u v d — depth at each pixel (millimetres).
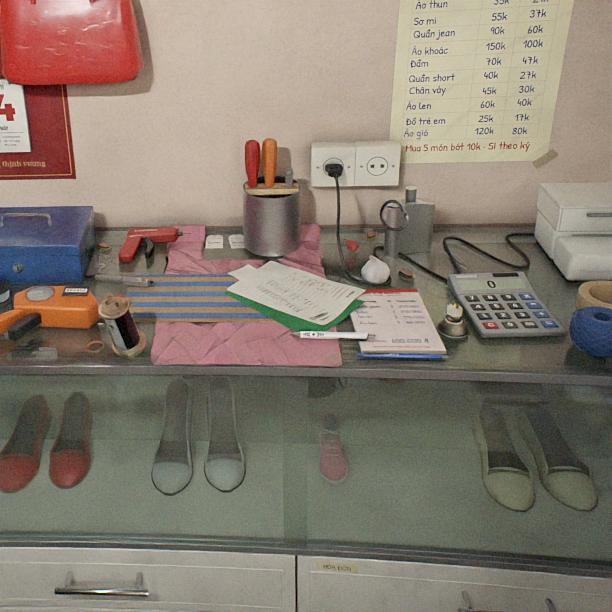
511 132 1668
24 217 1708
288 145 1719
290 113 1690
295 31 1620
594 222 1549
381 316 1440
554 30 1581
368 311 1457
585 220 1549
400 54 1621
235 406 1779
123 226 1832
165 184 1780
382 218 1625
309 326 1431
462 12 1580
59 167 1783
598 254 1498
